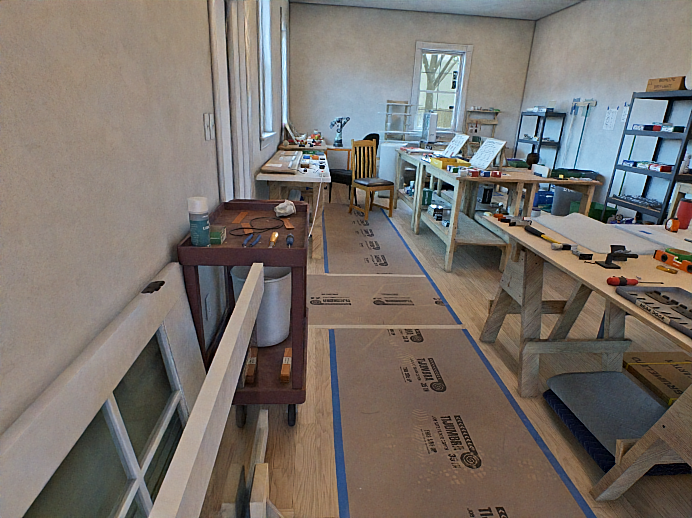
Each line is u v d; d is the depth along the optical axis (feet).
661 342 8.473
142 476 3.314
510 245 11.672
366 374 6.992
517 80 25.360
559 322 8.015
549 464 5.297
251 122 9.966
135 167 3.676
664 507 4.740
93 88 2.945
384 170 21.562
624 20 17.185
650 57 15.817
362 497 4.724
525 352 6.530
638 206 14.309
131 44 3.538
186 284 4.778
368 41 23.942
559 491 4.907
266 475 4.047
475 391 6.680
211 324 6.562
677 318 3.819
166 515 1.725
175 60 4.662
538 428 5.923
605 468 5.060
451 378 6.989
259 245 5.171
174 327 4.268
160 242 4.315
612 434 5.122
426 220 14.442
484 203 17.181
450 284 10.972
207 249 4.606
